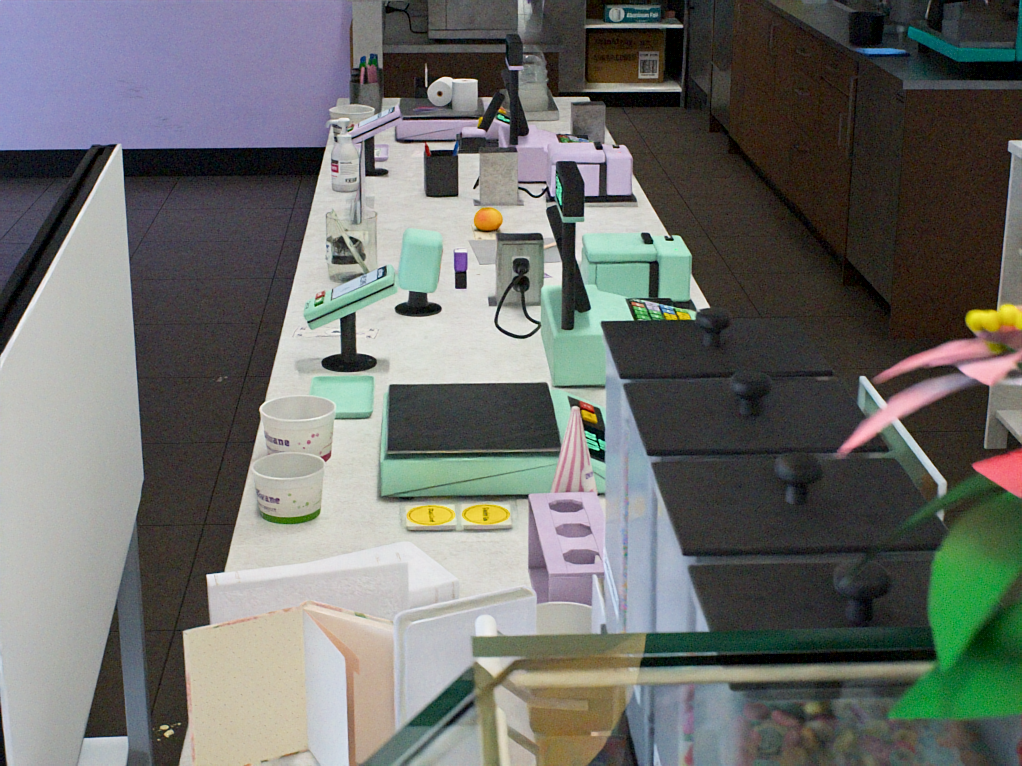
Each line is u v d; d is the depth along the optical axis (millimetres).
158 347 5921
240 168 8551
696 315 1300
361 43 6494
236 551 2252
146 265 6943
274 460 2393
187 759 1767
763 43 8153
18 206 7922
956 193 5893
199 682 1700
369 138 4444
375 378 2917
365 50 6503
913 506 1014
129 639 2940
